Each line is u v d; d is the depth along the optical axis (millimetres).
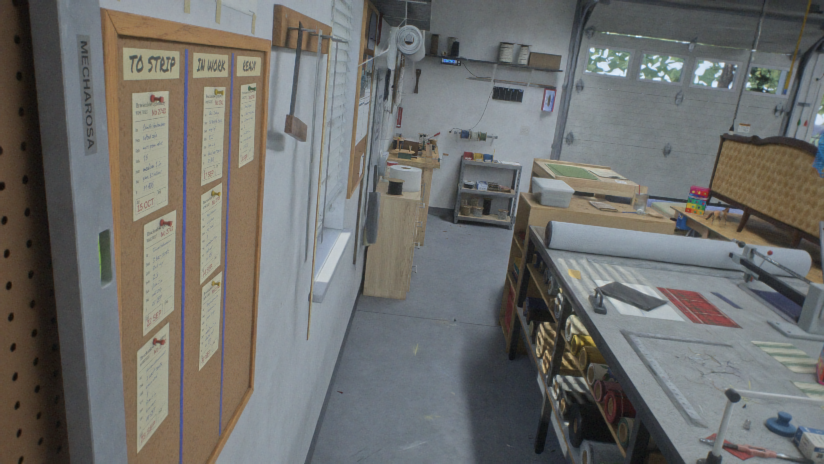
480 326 4277
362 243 3935
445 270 5393
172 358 827
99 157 480
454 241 6356
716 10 6178
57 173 444
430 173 5844
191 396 926
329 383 3100
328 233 2770
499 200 7362
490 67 6948
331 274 2252
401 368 3548
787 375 1980
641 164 7122
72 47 432
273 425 1692
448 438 2924
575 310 2492
